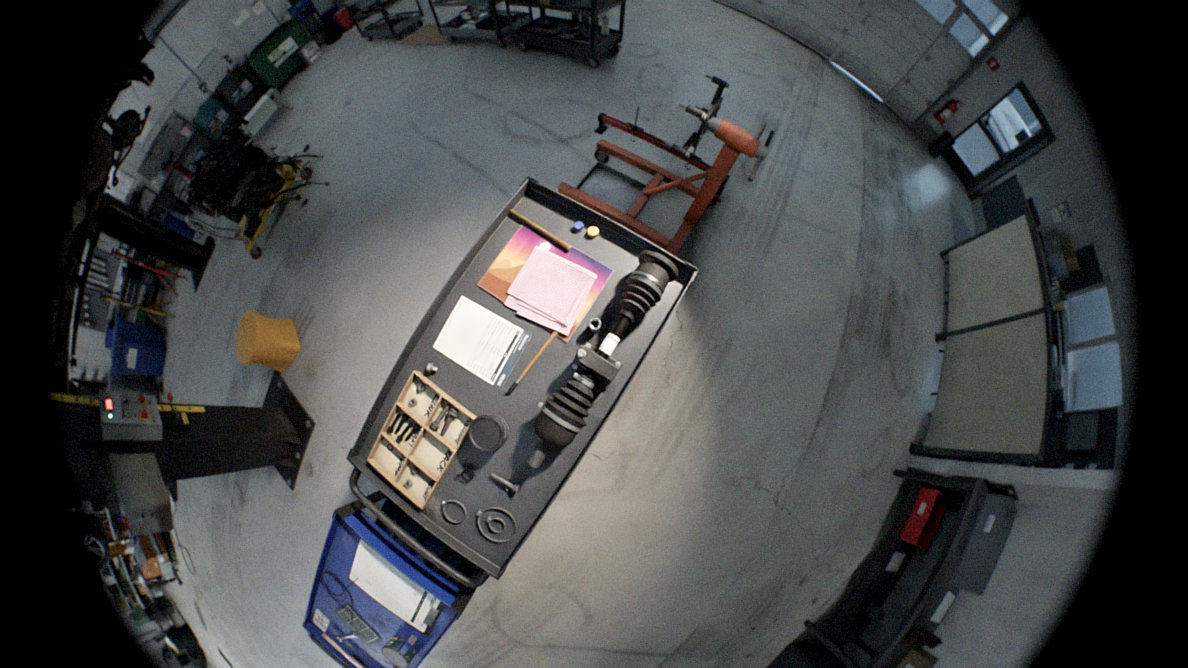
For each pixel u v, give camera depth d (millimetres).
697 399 1536
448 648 1236
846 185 1807
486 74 1933
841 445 1489
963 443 987
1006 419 678
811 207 1749
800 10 1791
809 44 2181
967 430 993
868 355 1583
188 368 1473
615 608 1335
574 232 763
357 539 626
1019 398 609
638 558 1394
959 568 549
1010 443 585
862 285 1663
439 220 1687
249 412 1137
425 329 717
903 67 1464
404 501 639
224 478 1326
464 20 1843
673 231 1684
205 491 1262
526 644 1273
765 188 1758
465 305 728
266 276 1635
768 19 2197
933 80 1243
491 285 736
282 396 1470
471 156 1768
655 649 1272
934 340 1611
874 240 1731
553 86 1891
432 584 613
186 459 540
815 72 2112
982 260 1166
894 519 1379
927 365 1576
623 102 1862
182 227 1335
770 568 1366
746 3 2136
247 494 1329
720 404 1533
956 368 1287
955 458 1288
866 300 1646
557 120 1821
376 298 1605
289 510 1348
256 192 1185
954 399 1215
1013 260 793
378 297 1606
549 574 1372
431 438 672
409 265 1639
